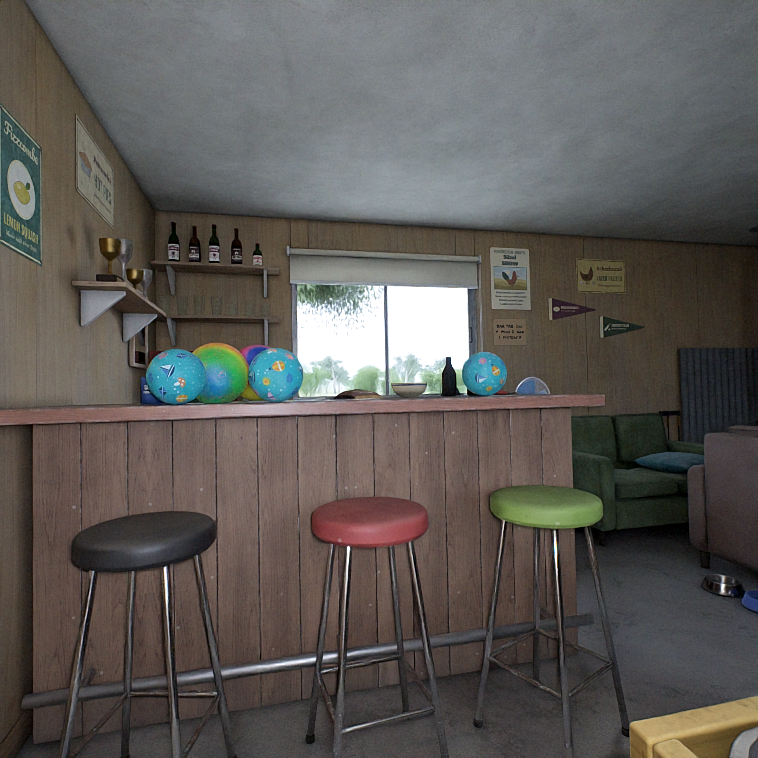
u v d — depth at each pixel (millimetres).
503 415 1887
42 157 1690
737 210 3654
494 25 1739
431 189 3152
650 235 4220
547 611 1905
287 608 1677
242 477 1657
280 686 1664
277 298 3582
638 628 2123
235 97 2129
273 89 2079
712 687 1700
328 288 18808
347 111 2254
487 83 2069
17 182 1512
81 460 1546
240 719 1586
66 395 1862
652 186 3179
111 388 2401
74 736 1517
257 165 2769
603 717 1558
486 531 1856
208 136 2446
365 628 1737
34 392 1607
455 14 1684
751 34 1811
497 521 1868
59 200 1825
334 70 1964
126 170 2721
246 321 3451
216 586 1627
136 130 2377
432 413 1821
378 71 1976
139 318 2612
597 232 4107
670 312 4380
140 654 1567
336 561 1721
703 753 325
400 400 1619
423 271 3829
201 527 1237
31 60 1621
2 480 1405
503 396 1731
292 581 1684
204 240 3477
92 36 1751
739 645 1968
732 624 2141
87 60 1875
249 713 1614
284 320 3589
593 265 4208
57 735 1506
